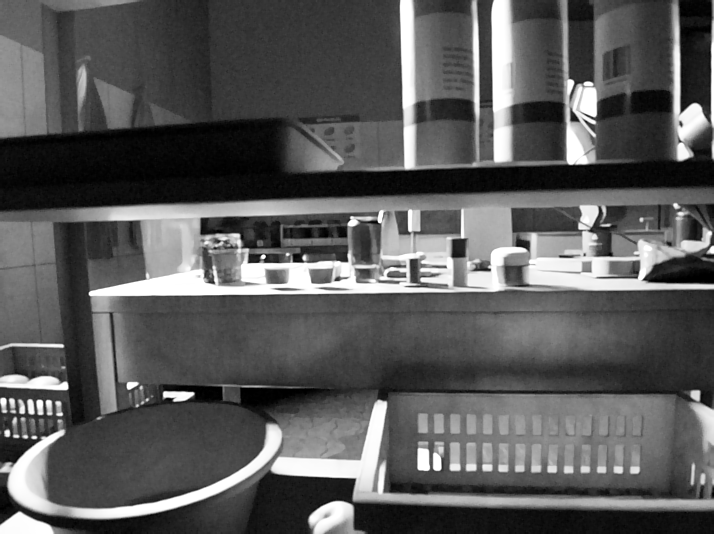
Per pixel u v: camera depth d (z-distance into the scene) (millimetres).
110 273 2119
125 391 870
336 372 793
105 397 846
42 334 1711
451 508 406
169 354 828
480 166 353
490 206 617
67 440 634
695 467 593
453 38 476
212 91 3217
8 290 1563
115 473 682
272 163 418
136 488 697
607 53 478
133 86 2305
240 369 814
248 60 3166
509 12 504
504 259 774
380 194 363
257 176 374
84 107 1845
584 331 736
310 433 2071
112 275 2134
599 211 1027
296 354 799
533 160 505
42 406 1001
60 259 766
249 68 3170
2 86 1537
